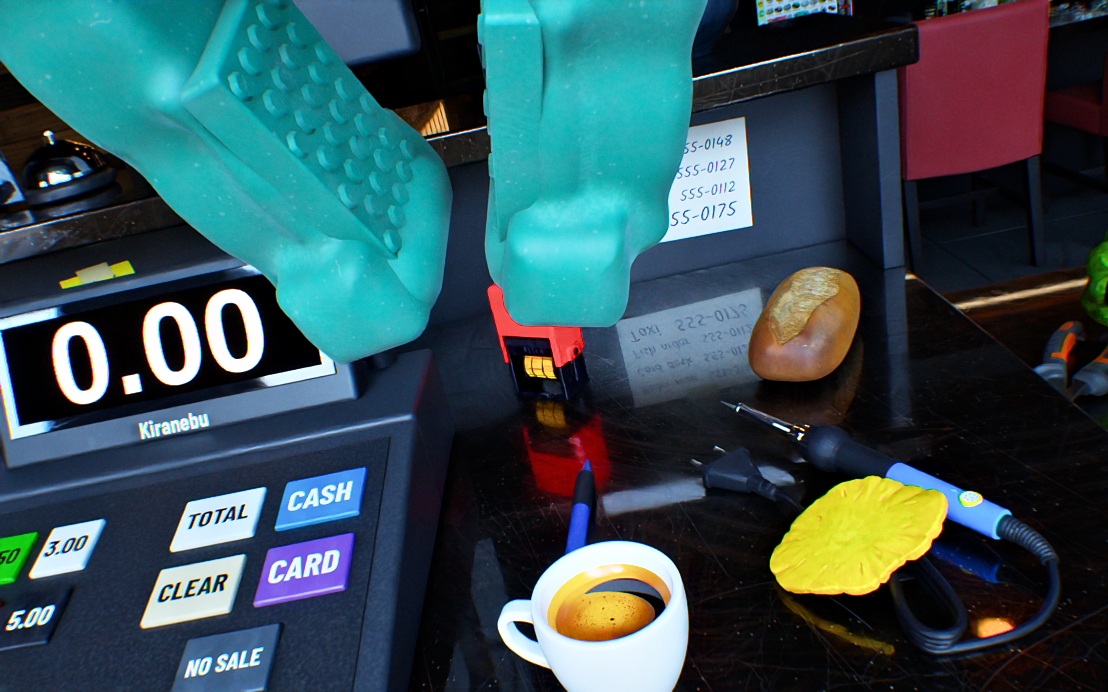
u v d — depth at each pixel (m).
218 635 0.415
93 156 0.811
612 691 0.345
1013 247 2.944
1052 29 2.572
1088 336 0.846
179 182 0.098
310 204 0.098
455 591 0.475
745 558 0.448
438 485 0.548
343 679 0.383
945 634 0.353
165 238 0.831
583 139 0.091
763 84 0.674
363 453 0.506
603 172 0.095
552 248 0.096
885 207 0.726
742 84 0.673
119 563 0.474
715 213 0.828
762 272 0.806
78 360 0.565
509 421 0.642
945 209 3.335
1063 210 3.147
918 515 0.391
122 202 0.707
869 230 0.768
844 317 0.603
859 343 0.637
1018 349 0.852
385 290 0.103
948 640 0.354
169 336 0.560
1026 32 2.463
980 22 2.434
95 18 0.082
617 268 0.098
